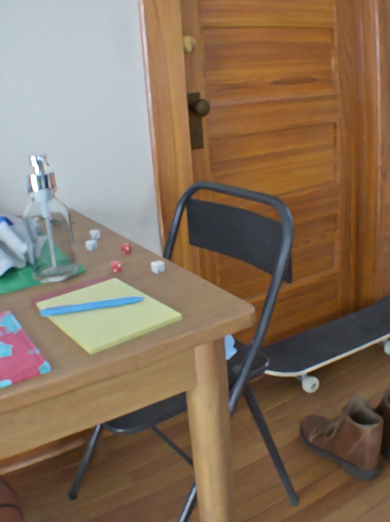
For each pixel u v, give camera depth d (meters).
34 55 1.238
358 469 1.343
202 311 0.705
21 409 0.601
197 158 1.655
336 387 1.775
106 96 1.368
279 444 1.528
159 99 1.429
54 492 1.386
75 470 1.472
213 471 0.789
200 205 1.274
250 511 1.287
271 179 1.849
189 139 1.513
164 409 0.980
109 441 1.594
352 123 1.966
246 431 1.599
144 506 1.327
